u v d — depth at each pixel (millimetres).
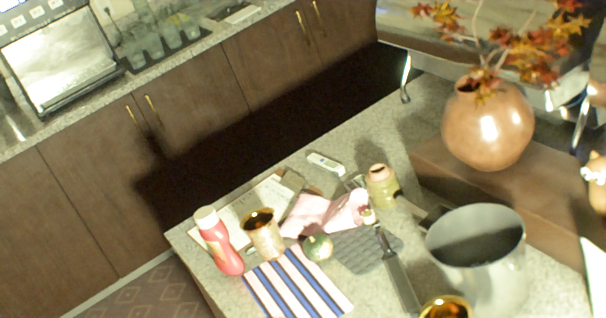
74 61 3096
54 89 3087
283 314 1508
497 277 1212
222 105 3217
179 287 3208
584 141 1622
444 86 2070
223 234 1610
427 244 1296
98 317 3245
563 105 1698
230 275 1676
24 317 3120
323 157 1950
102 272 3218
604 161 1207
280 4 3157
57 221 3046
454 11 1334
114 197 3127
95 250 3168
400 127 1969
